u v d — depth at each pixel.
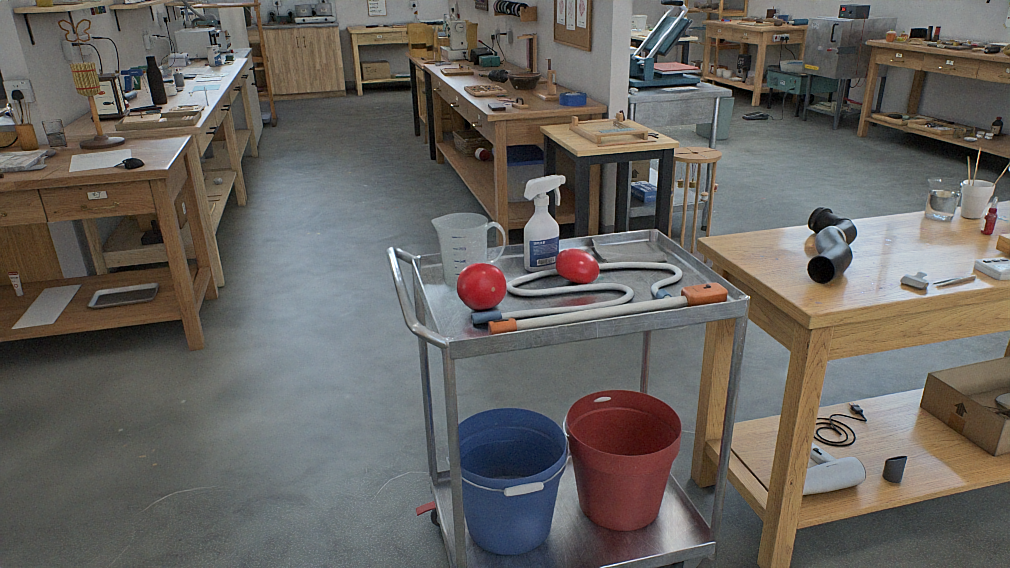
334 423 2.456
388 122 7.303
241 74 5.474
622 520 1.763
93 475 2.229
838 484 1.801
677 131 6.598
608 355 2.841
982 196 1.927
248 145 6.060
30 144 2.926
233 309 3.310
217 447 2.347
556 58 4.380
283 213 4.616
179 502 2.106
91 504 2.107
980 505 2.018
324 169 5.622
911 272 1.643
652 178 4.554
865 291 1.555
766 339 2.931
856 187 4.852
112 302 3.003
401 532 1.973
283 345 2.979
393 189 5.064
